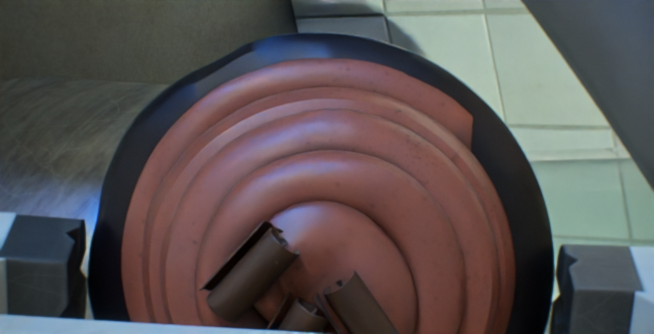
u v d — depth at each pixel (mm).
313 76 232
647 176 61
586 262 229
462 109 234
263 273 208
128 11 670
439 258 216
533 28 679
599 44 62
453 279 217
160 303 226
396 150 220
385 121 223
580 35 63
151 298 227
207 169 221
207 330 188
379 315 211
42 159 534
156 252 226
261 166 219
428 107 232
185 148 233
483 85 705
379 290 213
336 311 211
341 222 213
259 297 211
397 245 217
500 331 231
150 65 681
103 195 237
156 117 235
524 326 235
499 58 694
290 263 209
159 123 235
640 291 222
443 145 226
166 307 222
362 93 228
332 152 217
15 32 623
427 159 221
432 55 714
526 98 694
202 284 216
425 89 233
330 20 740
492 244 223
